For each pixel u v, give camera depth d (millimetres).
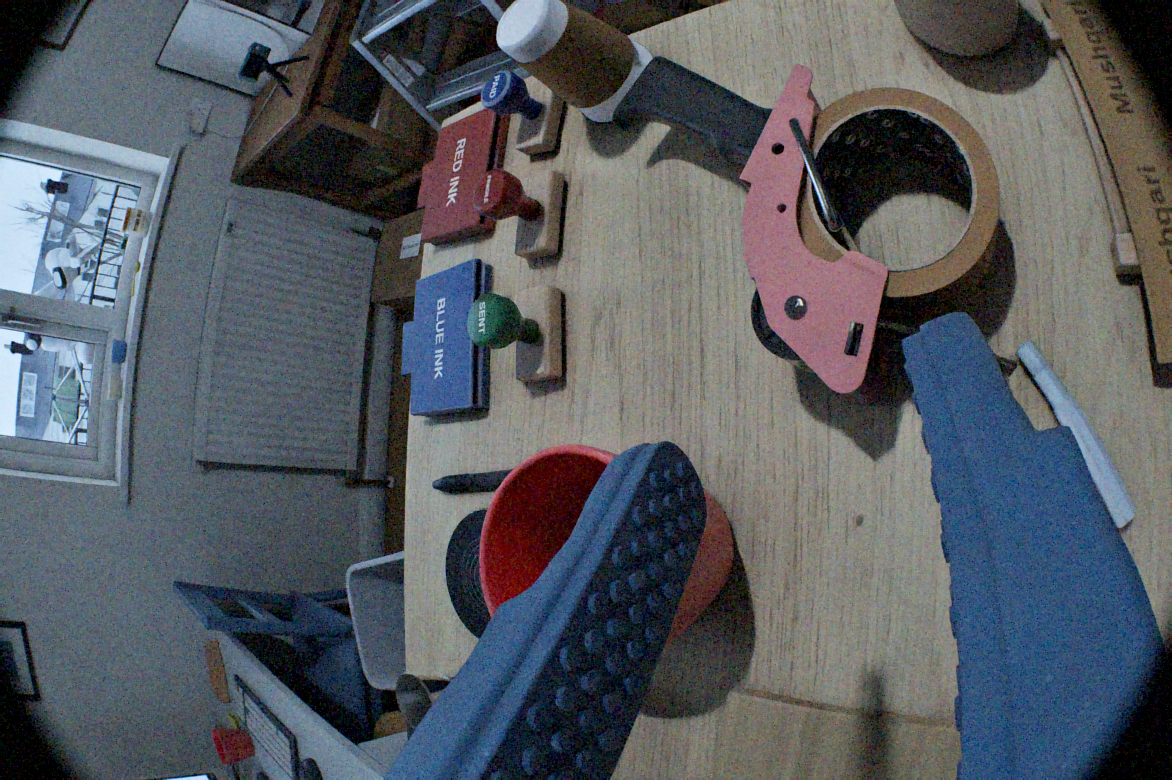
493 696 53
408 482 472
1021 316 212
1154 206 150
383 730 1213
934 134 206
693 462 316
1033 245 209
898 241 256
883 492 250
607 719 59
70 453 1232
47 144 1062
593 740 56
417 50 1661
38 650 925
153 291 1361
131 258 1406
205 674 1388
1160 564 147
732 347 309
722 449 307
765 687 270
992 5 178
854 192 272
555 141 404
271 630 1143
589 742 55
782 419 287
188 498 1439
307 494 1786
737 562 292
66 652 1006
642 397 342
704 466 312
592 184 384
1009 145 215
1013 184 215
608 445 352
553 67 310
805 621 264
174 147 1350
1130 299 172
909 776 200
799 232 234
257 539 1619
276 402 1643
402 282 1713
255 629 1110
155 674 1244
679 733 296
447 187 456
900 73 254
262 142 1356
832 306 218
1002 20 187
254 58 1147
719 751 266
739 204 314
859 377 209
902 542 240
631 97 312
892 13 255
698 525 92
